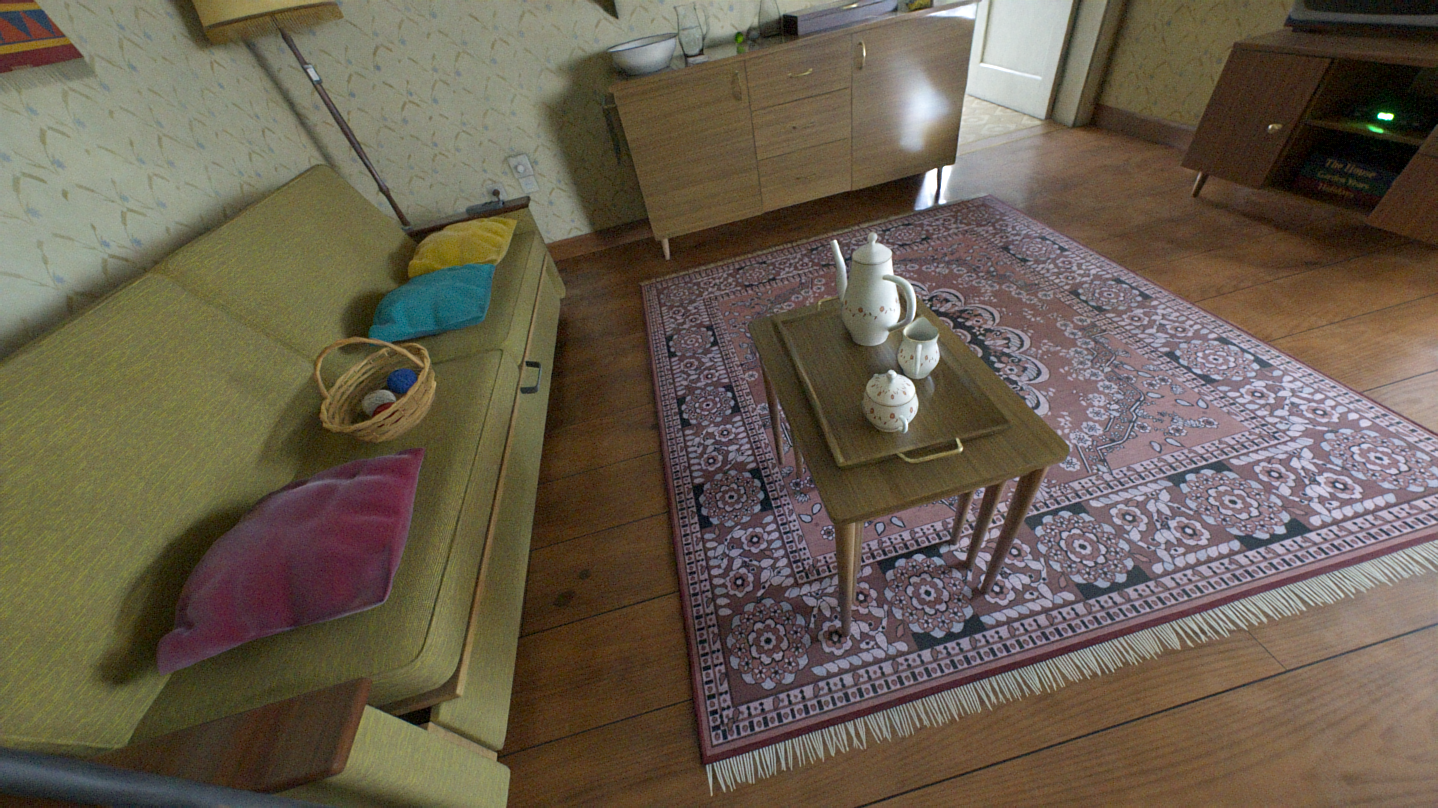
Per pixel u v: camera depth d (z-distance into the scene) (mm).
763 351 1058
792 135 2337
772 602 1170
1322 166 1777
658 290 2416
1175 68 2528
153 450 945
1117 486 1236
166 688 795
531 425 1580
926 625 1073
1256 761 831
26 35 1288
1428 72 1737
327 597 782
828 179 2512
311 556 805
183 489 954
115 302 1016
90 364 925
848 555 828
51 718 695
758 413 1654
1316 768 813
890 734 945
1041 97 3208
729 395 1747
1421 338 1419
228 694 768
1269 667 921
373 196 2521
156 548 875
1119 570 1088
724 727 997
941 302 1940
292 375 1265
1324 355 1434
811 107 2275
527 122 2455
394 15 2104
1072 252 2040
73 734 707
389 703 837
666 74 2062
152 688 785
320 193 1677
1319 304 1588
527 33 2234
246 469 1066
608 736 1026
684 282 2431
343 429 1066
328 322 1443
